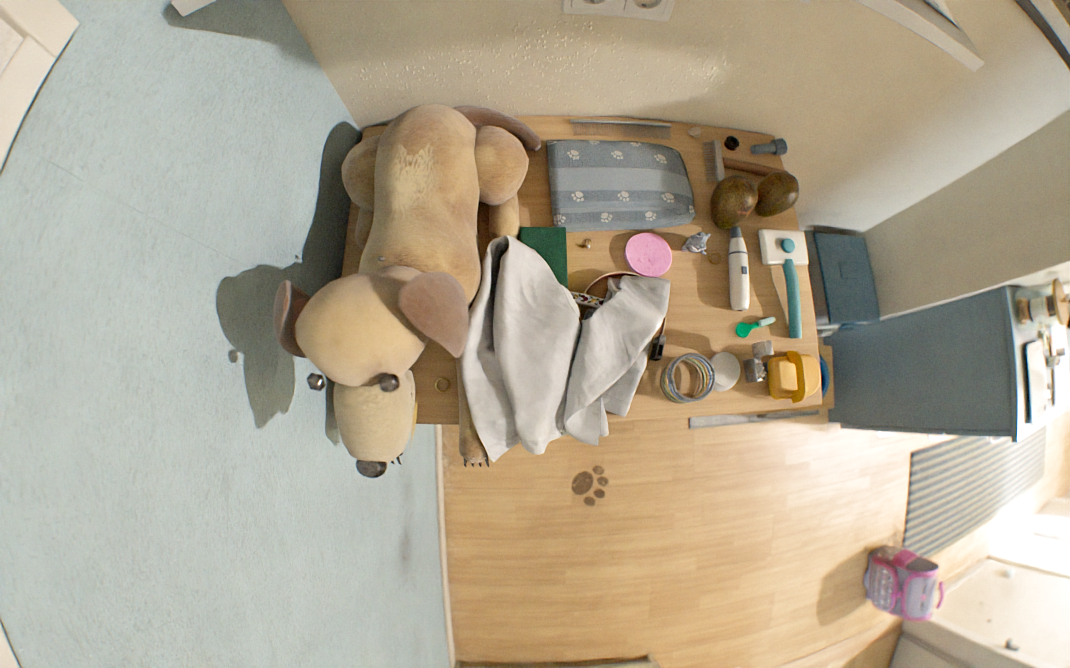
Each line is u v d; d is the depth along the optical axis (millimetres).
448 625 1144
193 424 284
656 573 1228
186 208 272
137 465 207
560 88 582
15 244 99
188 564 237
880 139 583
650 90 575
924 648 895
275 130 399
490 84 568
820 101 527
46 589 83
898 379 949
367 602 605
